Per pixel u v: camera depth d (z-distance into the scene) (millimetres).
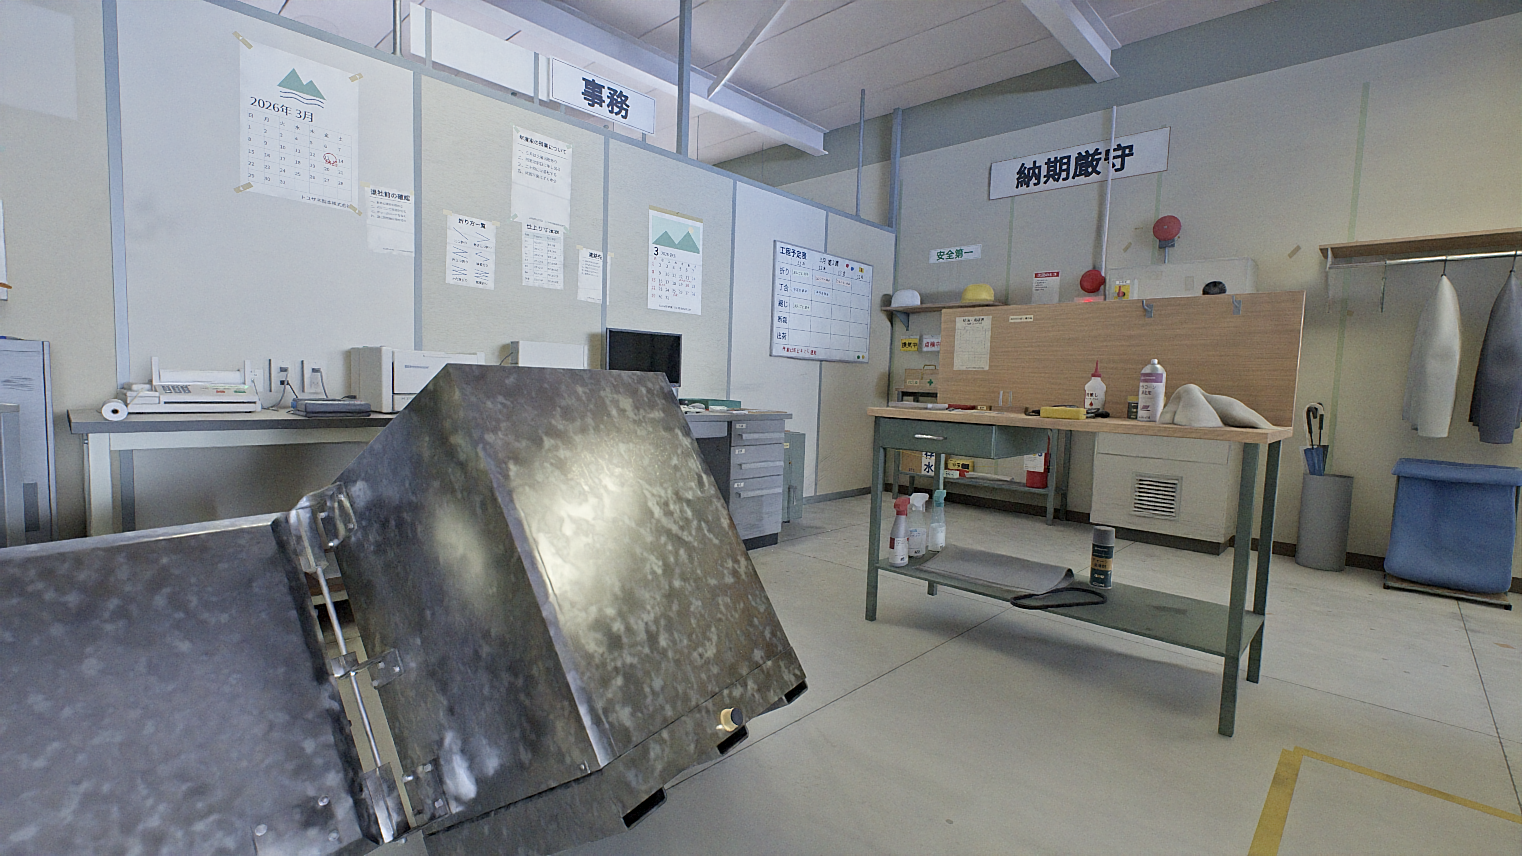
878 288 5205
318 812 1013
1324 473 3547
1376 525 3446
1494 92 3120
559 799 945
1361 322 3461
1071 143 4408
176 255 2233
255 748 998
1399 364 3368
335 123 2527
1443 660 2266
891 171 5286
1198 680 2038
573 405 1201
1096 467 4037
